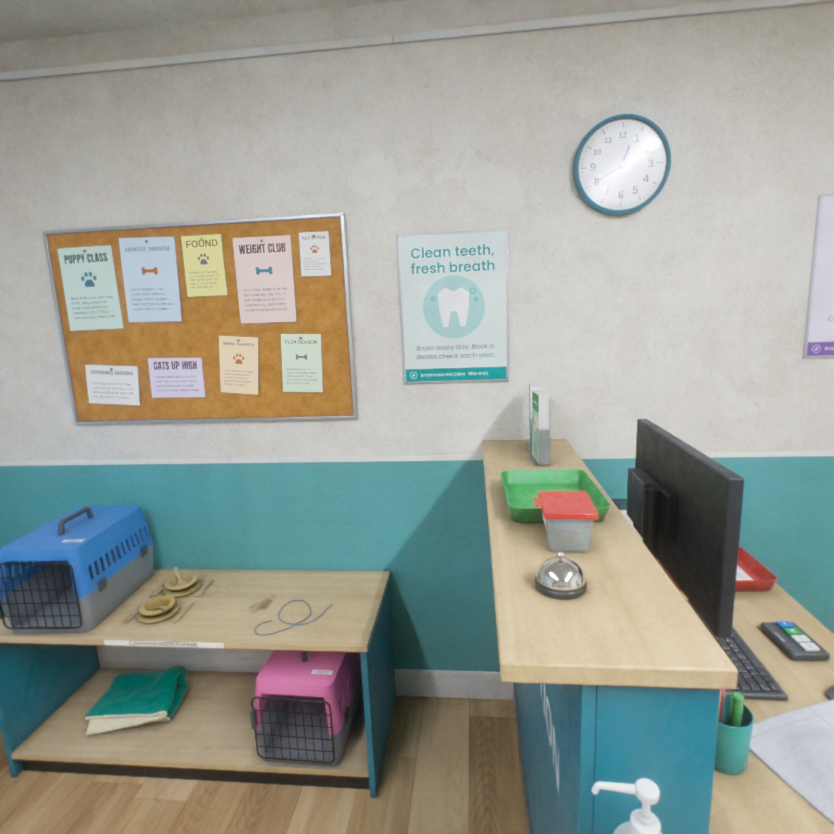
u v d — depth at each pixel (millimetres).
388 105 1734
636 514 1315
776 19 1582
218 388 1971
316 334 1893
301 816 1654
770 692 1043
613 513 1186
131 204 1881
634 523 1333
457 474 1958
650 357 1809
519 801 1674
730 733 862
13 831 1644
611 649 717
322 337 1895
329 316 1877
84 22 1716
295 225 1827
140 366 1985
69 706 2035
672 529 1150
